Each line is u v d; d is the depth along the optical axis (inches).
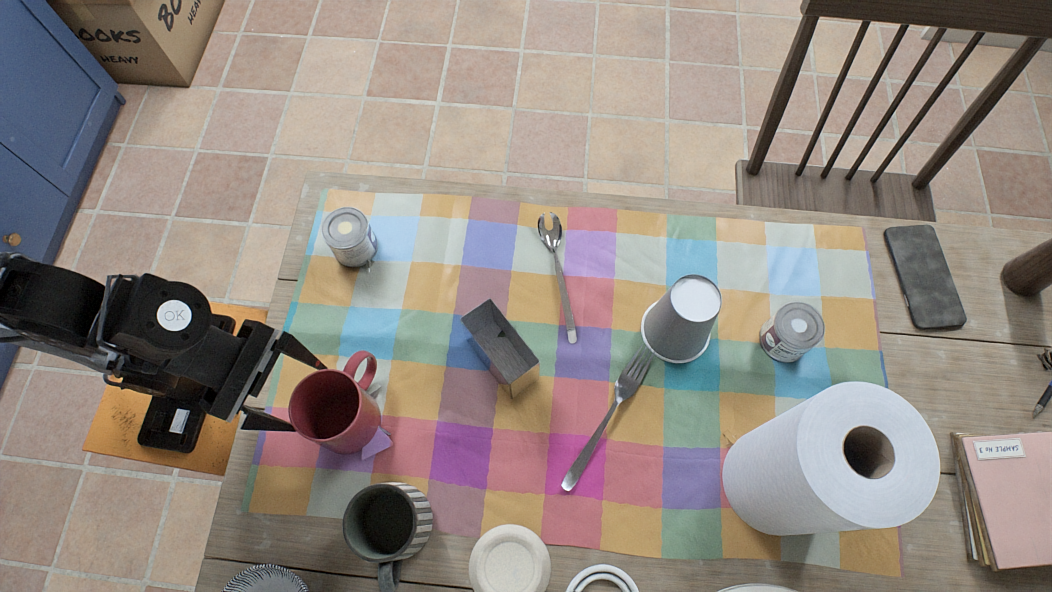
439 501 28.88
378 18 80.18
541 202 35.10
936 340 31.83
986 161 71.35
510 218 34.67
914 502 20.13
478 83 75.93
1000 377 31.04
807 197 49.03
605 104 74.59
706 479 29.21
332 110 74.46
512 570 21.59
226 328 33.42
